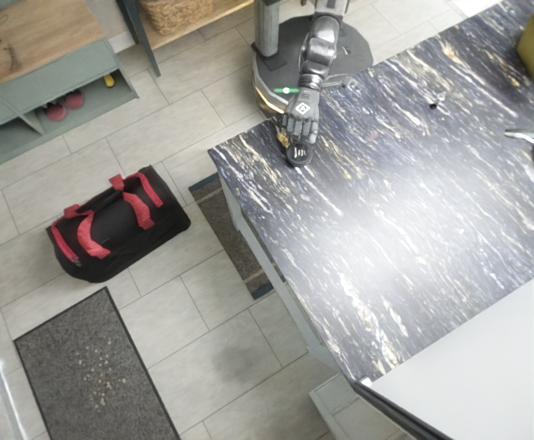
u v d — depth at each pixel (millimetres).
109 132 1861
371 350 764
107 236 1315
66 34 1475
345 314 790
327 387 1317
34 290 1604
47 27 1491
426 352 734
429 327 775
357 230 852
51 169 1802
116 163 1800
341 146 927
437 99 923
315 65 835
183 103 1903
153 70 1982
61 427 1412
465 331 722
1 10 1535
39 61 1434
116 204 1316
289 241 849
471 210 857
